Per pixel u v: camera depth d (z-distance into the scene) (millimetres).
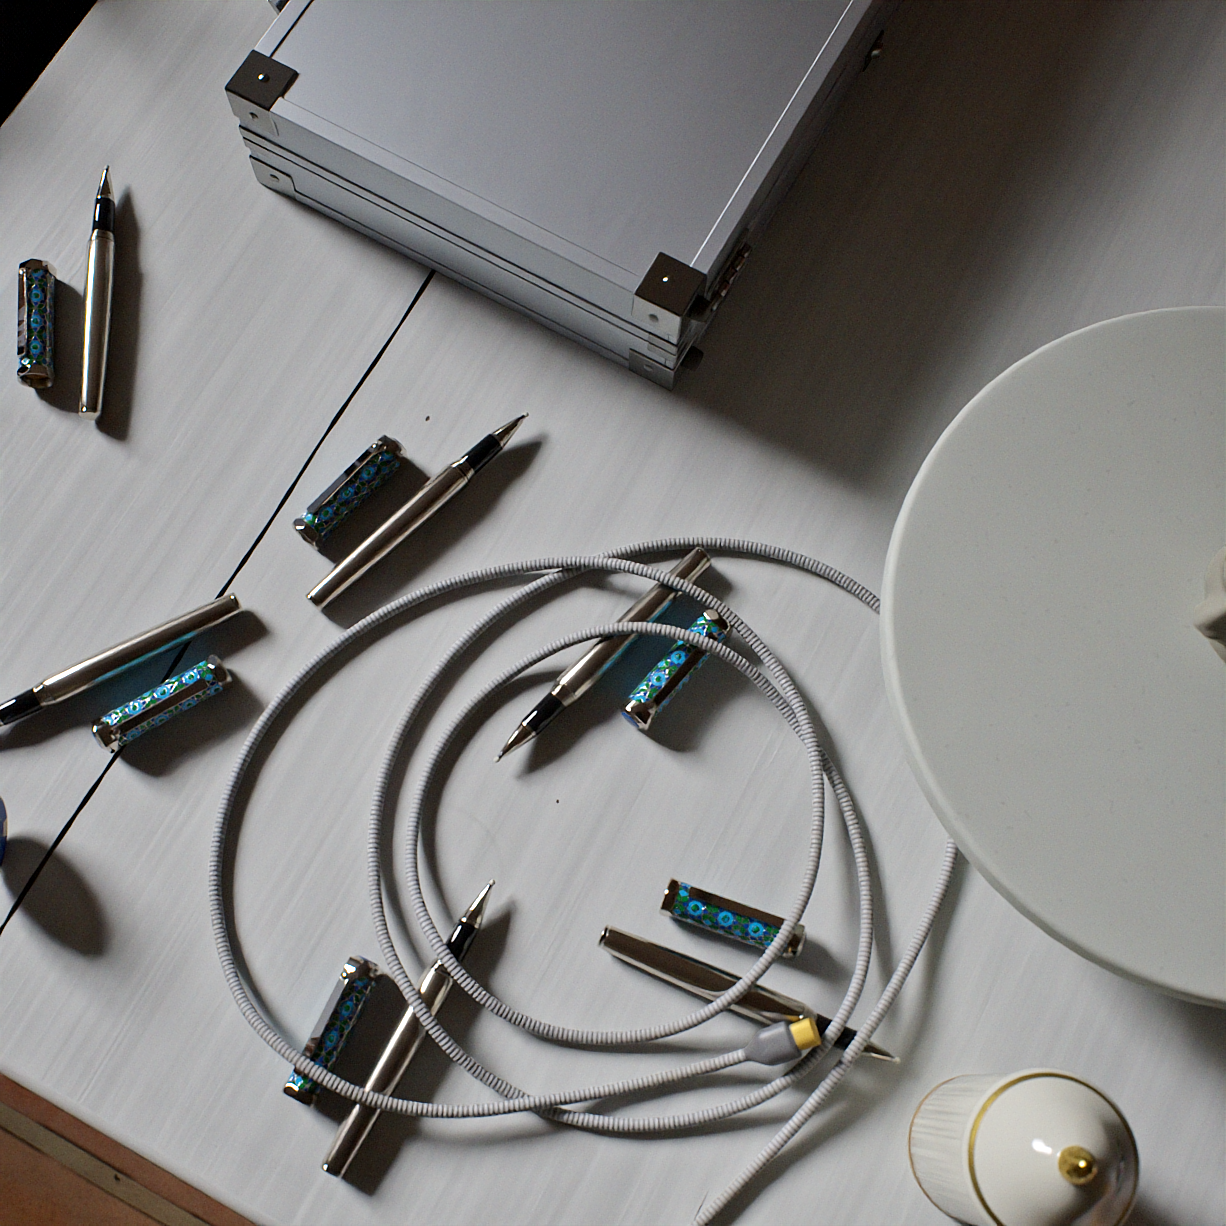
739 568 623
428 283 658
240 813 590
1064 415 577
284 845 587
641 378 646
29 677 604
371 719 602
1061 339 587
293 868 584
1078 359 584
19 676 604
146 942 575
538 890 584
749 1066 567
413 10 620
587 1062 566
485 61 614
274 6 631
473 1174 554
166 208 665
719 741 602
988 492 568
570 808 593
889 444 640
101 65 685
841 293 660
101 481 628
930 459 571
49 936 575
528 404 642
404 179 597
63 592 614
